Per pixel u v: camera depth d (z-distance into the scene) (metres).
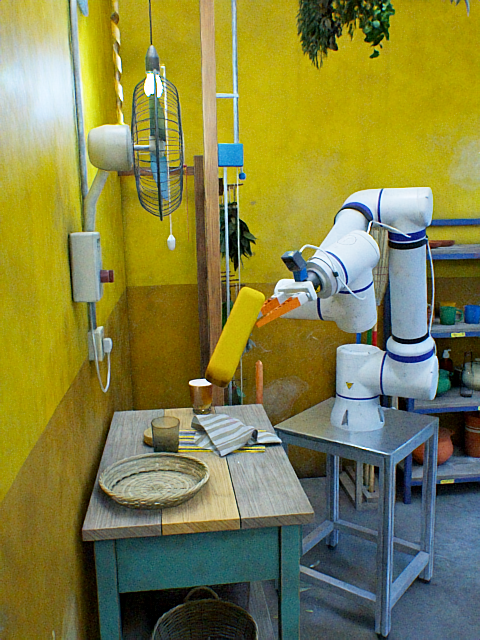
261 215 3.089
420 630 2.139
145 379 3.171
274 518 1.355
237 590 1.904
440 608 2.255
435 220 3.177
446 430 3.191
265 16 2.919
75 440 1.362
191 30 2.891
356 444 2.047
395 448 2.007
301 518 1.363
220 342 1.130
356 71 3.017
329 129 3.052
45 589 1.008
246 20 2.912
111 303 2.291
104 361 1.986
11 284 0.872
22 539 0.875
